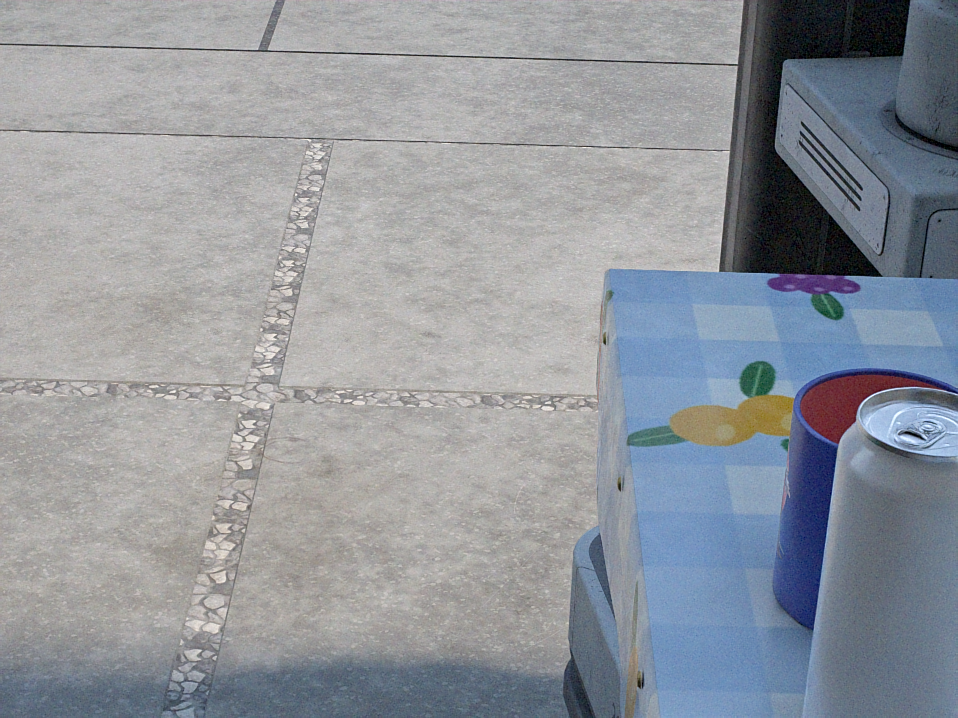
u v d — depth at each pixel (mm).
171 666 2070
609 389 1151
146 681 2045
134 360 2703
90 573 2224
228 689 2036
